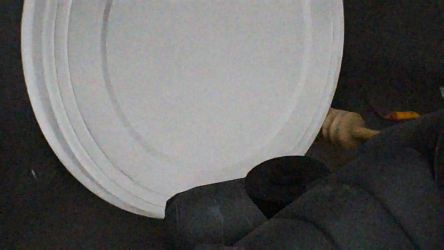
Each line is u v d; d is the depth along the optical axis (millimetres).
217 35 254
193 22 246
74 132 224
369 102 389
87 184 243
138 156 241
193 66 250
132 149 239
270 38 270
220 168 265
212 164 263
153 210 249
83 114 225
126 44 231
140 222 311
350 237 75
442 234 78
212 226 131
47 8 211
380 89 396
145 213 261
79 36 219
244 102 268
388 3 387
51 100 218
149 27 236
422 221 78
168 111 247
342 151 386
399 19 396
